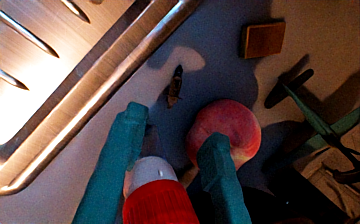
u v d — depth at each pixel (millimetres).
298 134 370
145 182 163
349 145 843
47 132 208
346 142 844
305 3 246
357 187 1225
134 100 228
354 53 320
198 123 228
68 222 277
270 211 249
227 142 155
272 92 297
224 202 123
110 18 186
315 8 255
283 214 244
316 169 1455
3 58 173
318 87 328
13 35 168
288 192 390
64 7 171
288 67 285
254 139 211
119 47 195
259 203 260
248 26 221
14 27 163
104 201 88
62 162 233
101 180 95
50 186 242
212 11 212
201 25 215
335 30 284
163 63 220
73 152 232
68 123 211
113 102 221
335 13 269
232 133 200
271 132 339
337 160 1129
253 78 272
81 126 217
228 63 248
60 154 227
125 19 188
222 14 217
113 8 184
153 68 219
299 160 414
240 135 201
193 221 138
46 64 186
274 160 382
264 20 238
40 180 233
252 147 213
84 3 174
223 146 152
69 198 259
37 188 237
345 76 339
